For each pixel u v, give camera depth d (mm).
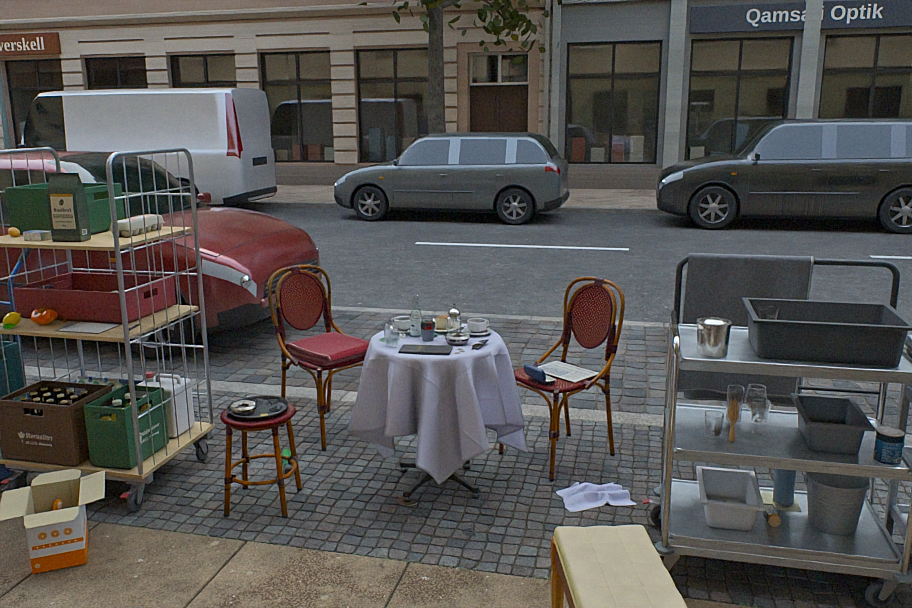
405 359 3466
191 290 5742
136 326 3617
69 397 3943
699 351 2921
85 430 3710
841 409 3122
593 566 2277
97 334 3502
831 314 3072
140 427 3675
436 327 3890
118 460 3624
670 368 3338
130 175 6585
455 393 3502
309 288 4634
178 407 3975
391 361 3500
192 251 5733
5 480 3730
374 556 3274
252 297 5872
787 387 4205
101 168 6376
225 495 3589
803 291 4088
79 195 3474
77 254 5902
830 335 2783
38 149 3896
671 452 2929
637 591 2152
